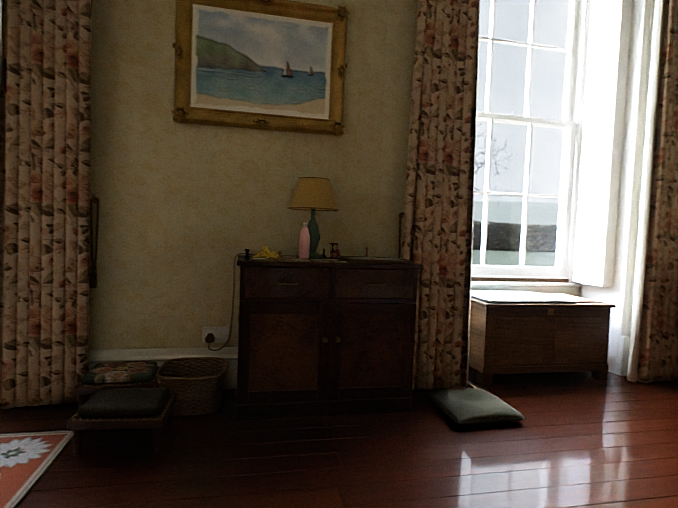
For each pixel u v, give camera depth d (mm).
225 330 2452
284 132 2493
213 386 2129
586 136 3265
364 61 2565
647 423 2243
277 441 1900
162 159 2368
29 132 2074
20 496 1449
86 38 2129
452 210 2536
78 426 1698
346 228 2599
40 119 2081
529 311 2759
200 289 2446
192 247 2425
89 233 2209
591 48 3242
